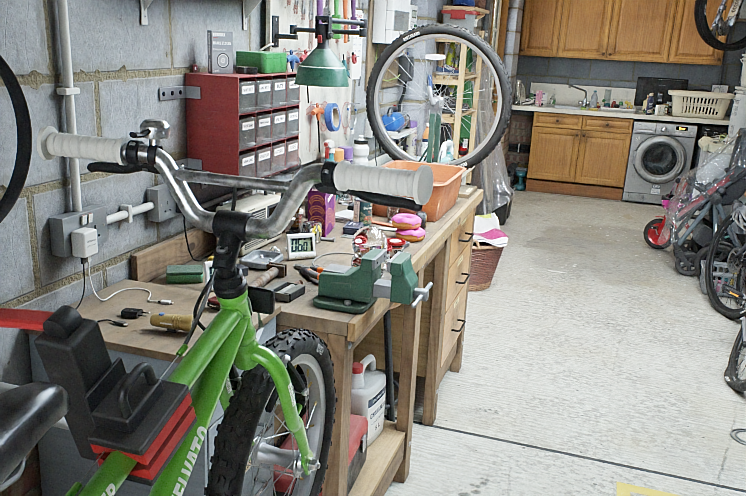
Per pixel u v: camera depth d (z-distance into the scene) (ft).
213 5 6.950
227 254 2.771
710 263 15.675
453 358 11.707
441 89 15.322
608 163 25.218
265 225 2.775
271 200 7.563
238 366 3.082
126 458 2.311
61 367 2.272
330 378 4.020
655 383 11.761
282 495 6.724
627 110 24.879
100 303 5.586
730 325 14.437
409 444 8.712
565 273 17.158
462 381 11.466
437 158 10.938
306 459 3.522
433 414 10.051
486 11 16.887
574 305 15.079
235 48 7.453
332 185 2.615
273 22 7.866
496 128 10.326
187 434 2.524
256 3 7.443
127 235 6.142
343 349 5.800
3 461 1.707
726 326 14.373
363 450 7.589
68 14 5.164
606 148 25.112
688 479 9.188
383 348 10.213
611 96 26.436
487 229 15.456
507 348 12.789
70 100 5.180
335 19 6.799
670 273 17.580
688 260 17.358
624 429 10.296
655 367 12.351
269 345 3.389
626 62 26.037
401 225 8.033
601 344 13.179
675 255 18.562
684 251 18.423
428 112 14.270
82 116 5.431
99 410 2.325
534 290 15.864
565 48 25.579
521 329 13.670
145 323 5.257
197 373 2.645
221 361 2.831
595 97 25.372
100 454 2.386
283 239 7.907
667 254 19.196
